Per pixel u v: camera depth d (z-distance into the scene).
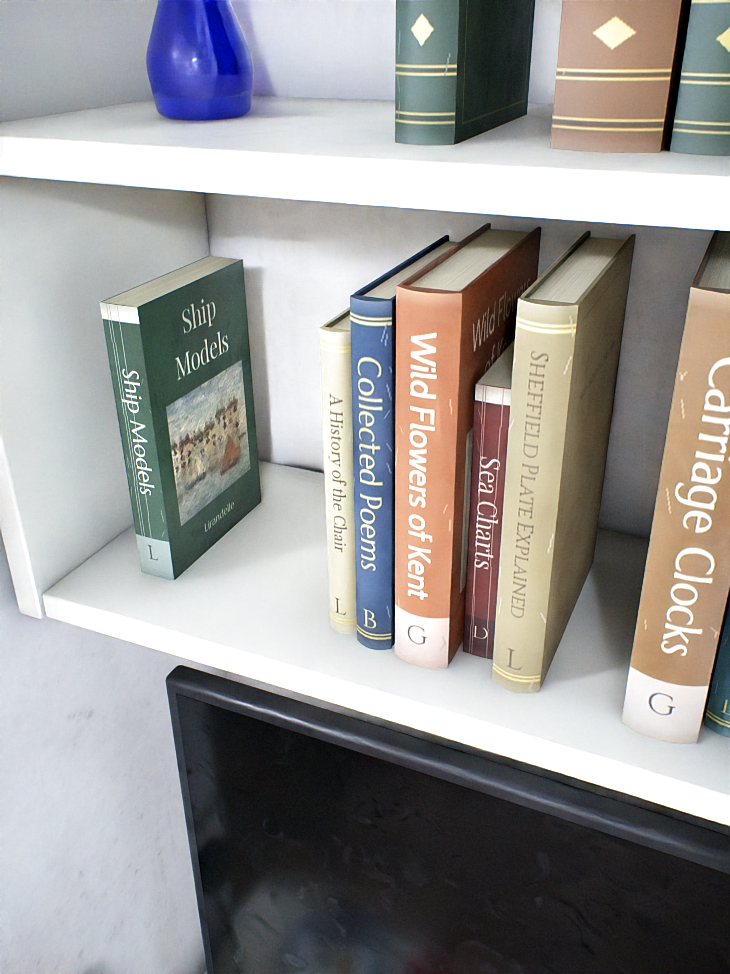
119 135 0.467
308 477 0.772
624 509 0.687
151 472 0.598
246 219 0.713
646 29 0.369
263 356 0.764
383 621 0.555
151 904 0.910
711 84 0.371
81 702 0.742
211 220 0.727
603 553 0.660
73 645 0.719
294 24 0.631
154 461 0.593
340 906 0.728
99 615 0.608
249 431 0.696
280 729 0.664
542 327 0.425
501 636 0.518
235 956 0.827
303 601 0.612
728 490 0.418
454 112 0.416
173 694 0.700
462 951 0.688
